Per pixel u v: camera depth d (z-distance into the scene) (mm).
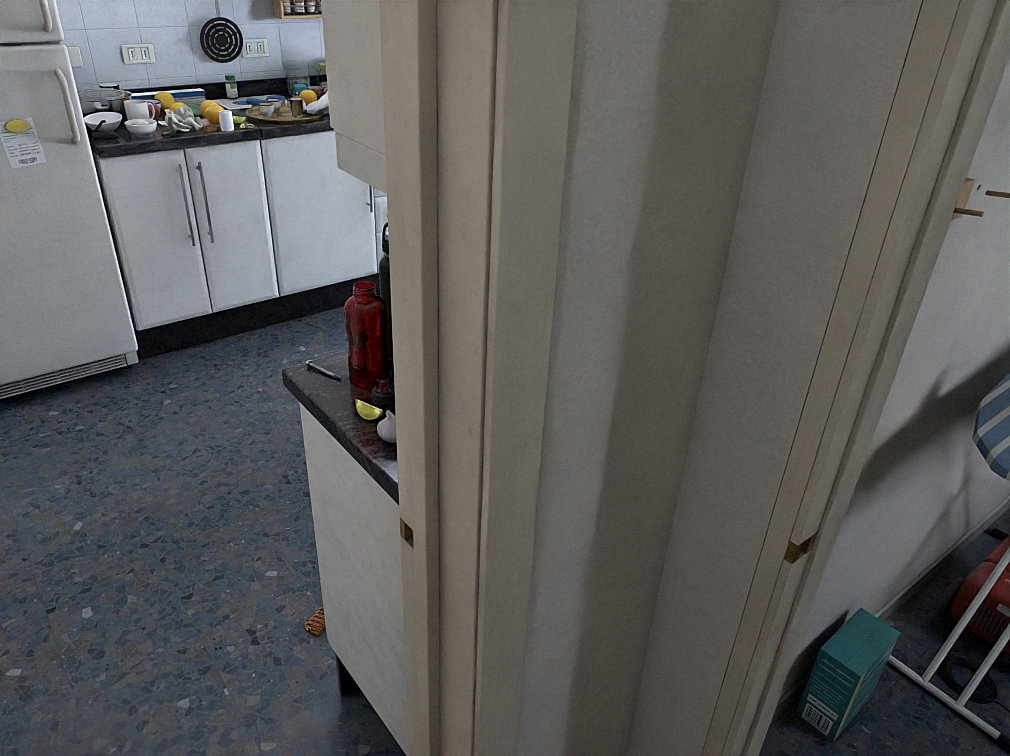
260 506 2444
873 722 1877
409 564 934
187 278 3104
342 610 1648
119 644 1967
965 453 1941
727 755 1124
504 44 543
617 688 1200
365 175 966
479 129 589
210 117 2973
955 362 1559
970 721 1893
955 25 618
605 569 1003
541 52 564
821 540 928
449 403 757
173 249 3018
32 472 2533
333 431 1322
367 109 914
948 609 2160
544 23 555
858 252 738
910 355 1375
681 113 708
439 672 990
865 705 1918
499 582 837
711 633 1071
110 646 1960
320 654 1970
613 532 973
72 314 2802
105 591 2115
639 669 1222
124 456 2629
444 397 761
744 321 869
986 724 1862
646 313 811
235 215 3115
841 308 769
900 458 1610
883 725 1871
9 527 2309
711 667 1093
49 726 1764
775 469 896
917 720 1888
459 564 848
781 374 850
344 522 1465
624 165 690
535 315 685
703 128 737
